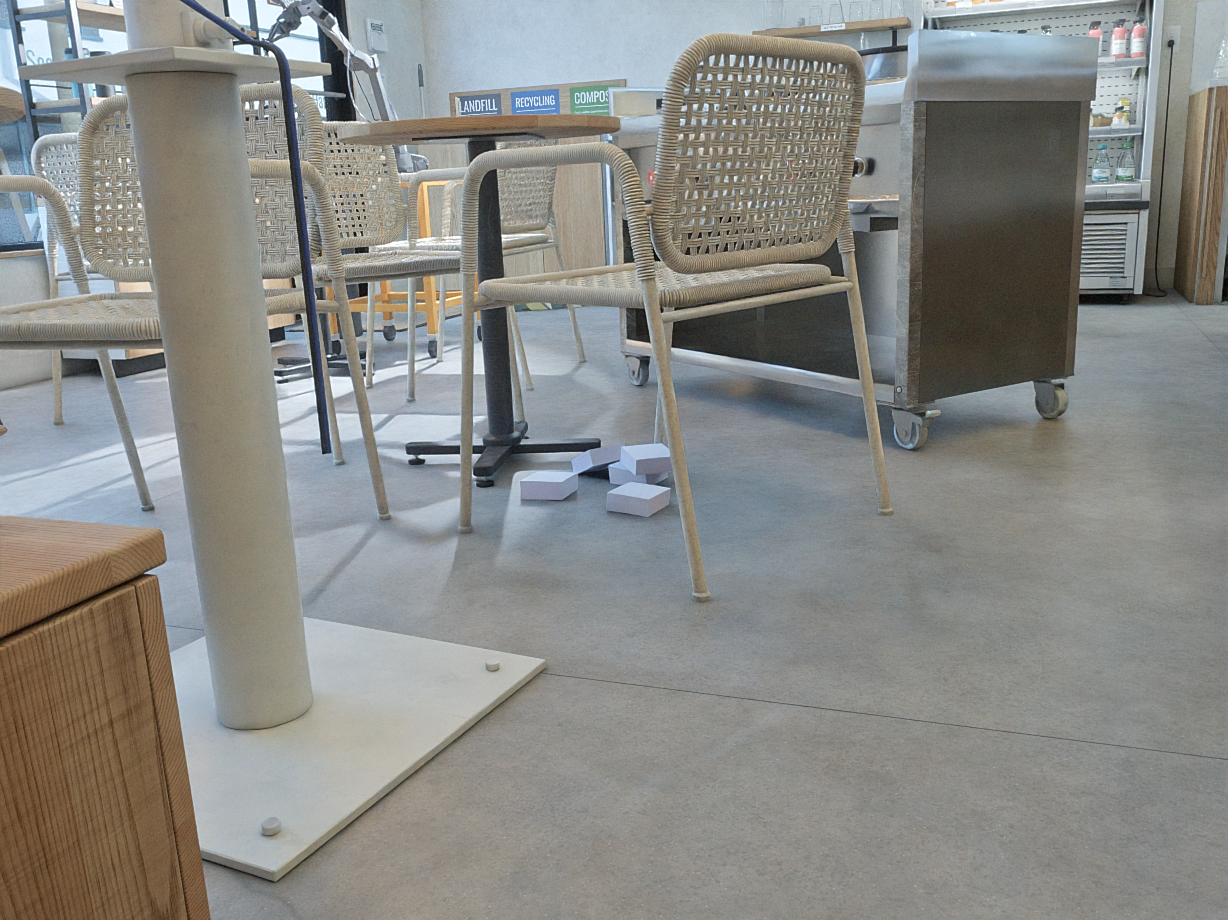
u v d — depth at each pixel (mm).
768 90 1643
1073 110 2518
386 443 2777
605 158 1584
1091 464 2291
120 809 604
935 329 2418
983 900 943
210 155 1129
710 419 2886
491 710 1327
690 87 1540
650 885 983
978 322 2486
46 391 3806
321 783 1155
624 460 2286
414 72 6349
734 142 1636
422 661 1444
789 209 1782
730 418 2888
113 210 2036
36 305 1907
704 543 1902
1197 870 970
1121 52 4758
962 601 1596
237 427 1195
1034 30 5167
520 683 1380
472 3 6264
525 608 1644
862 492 2164
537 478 2233
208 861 1048
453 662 1437
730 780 1149
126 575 602
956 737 1215
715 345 3153
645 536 1954
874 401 1989
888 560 1779
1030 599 1593
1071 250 2609
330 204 1882
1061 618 1521
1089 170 5231
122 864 607
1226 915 910
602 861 1021
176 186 1125
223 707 1282
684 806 1105
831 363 2765
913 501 2090
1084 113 2540
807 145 1762
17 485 2519
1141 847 1006
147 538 616
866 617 1554
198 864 665
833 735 1231
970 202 2400
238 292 1172
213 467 1199
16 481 2557
